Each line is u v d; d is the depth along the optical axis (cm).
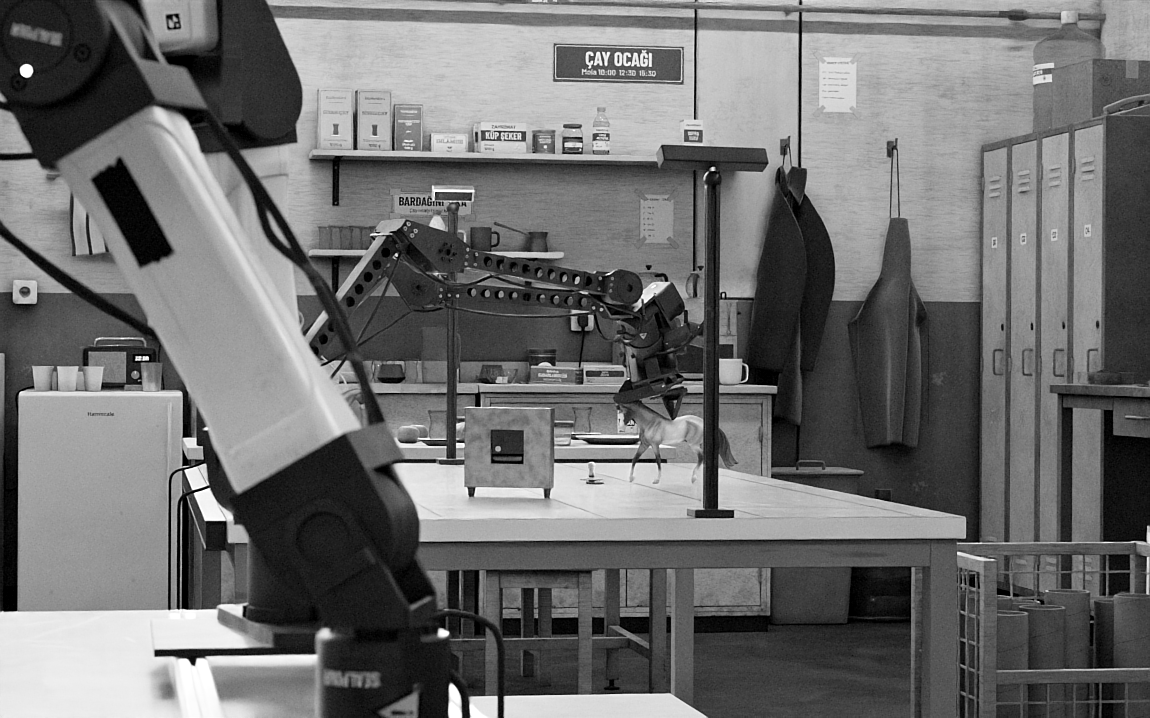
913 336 969.6
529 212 954.5
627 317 460.0
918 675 502.3
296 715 158.5
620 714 536.1
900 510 399.7
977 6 983.1
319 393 117.1
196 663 168.9
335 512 115.1
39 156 117.5
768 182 969.8
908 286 967.1
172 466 871.4
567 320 957.2
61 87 116.1
